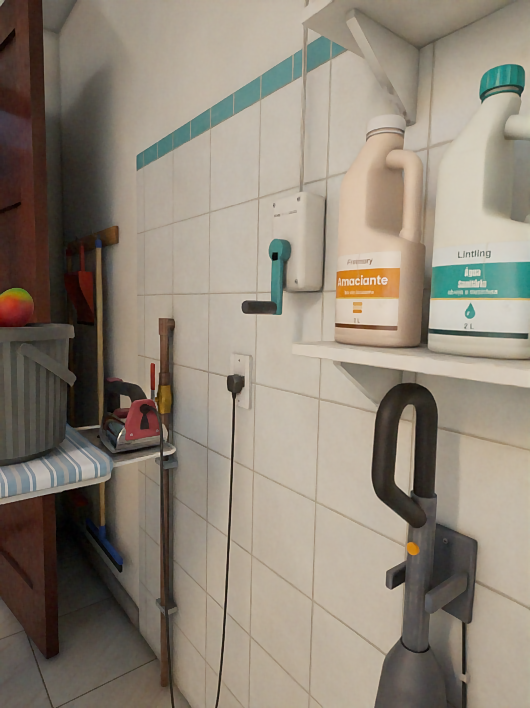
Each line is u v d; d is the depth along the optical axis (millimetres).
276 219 821
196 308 1186
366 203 579
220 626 1160
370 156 578
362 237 584
